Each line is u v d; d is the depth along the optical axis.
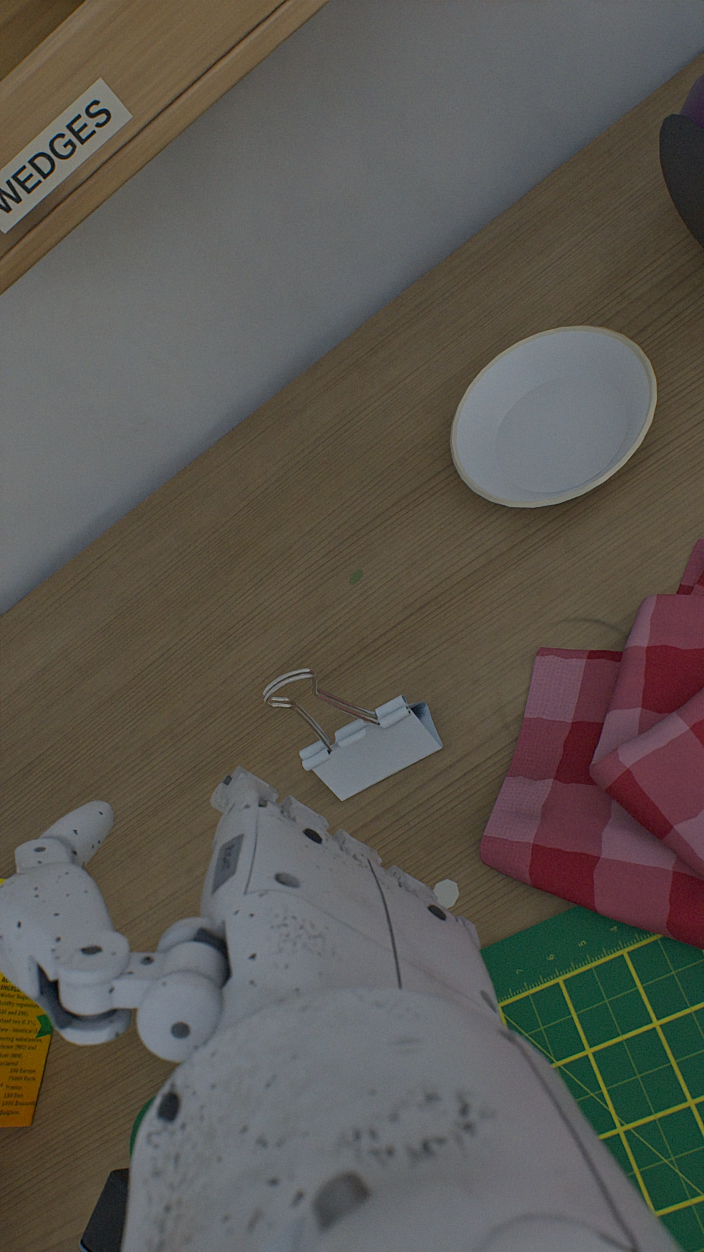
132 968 0.194
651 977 0.326
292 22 0.315
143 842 0.461
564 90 0.499
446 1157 0.109
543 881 0.343
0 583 0.598
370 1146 0.113
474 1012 0.154
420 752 0.400
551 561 0.412
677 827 0.312
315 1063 0.137
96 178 0.328
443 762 0.400
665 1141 0.304
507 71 0.479
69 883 0.217
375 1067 0.132
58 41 0.294
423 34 0.449
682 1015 0.316
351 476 0.489
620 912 0.324
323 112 0.458
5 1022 0.419
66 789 0.500
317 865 0.227
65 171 0.322
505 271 0.493
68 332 0.491
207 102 0.324
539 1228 0.101
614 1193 0.119
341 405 0.513
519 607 0.411
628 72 0.505
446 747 0.402
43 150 0.315
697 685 0.346
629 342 0.408
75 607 0.554
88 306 0.485
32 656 0.556
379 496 0.474
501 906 0.364
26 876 0.220
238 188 0.470
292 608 0.473
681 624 0.357
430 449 0.470
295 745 0.440
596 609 0.393
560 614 0.400
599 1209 0.112
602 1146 0.133
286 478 0.511
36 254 0.340
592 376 0.432
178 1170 0.144
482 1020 0.152
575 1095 0.323
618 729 0.351
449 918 0.257
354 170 0.487
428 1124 0.116
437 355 0.493
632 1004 0.325
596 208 0.479
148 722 0.490
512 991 0.346
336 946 0.197
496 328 0.480
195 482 0.546
